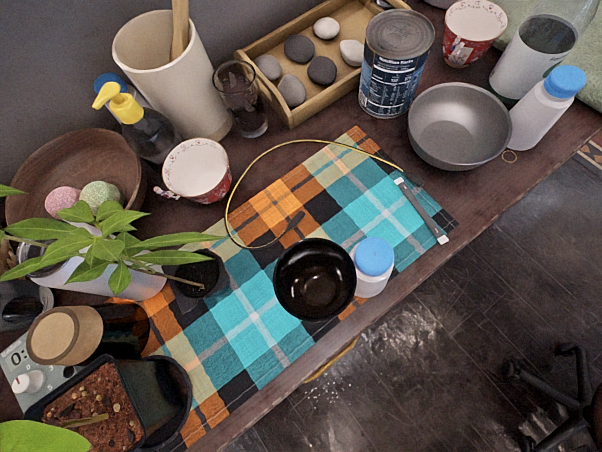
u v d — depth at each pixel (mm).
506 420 1009
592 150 1312
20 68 381
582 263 1160
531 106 382
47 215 434
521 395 1030
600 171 1276
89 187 402
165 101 385
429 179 434
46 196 443
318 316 290
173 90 371
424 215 407
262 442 1040
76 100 449
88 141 450
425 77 497
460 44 436
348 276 312
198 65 372
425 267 393
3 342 401
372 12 546
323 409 1060
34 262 156
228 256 416
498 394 1036
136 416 263
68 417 274
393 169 443
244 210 438
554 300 1123
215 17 484
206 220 439
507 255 1191
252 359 369
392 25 393
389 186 434
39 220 183
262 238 421
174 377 367
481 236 1224
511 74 425
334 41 530
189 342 381
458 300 1148
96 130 434
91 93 454
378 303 382
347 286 314
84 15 381
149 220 446
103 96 319
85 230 153
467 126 454
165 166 398
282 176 454
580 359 972
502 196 418
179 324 390
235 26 516
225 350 375
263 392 358
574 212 1229
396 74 393
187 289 337
